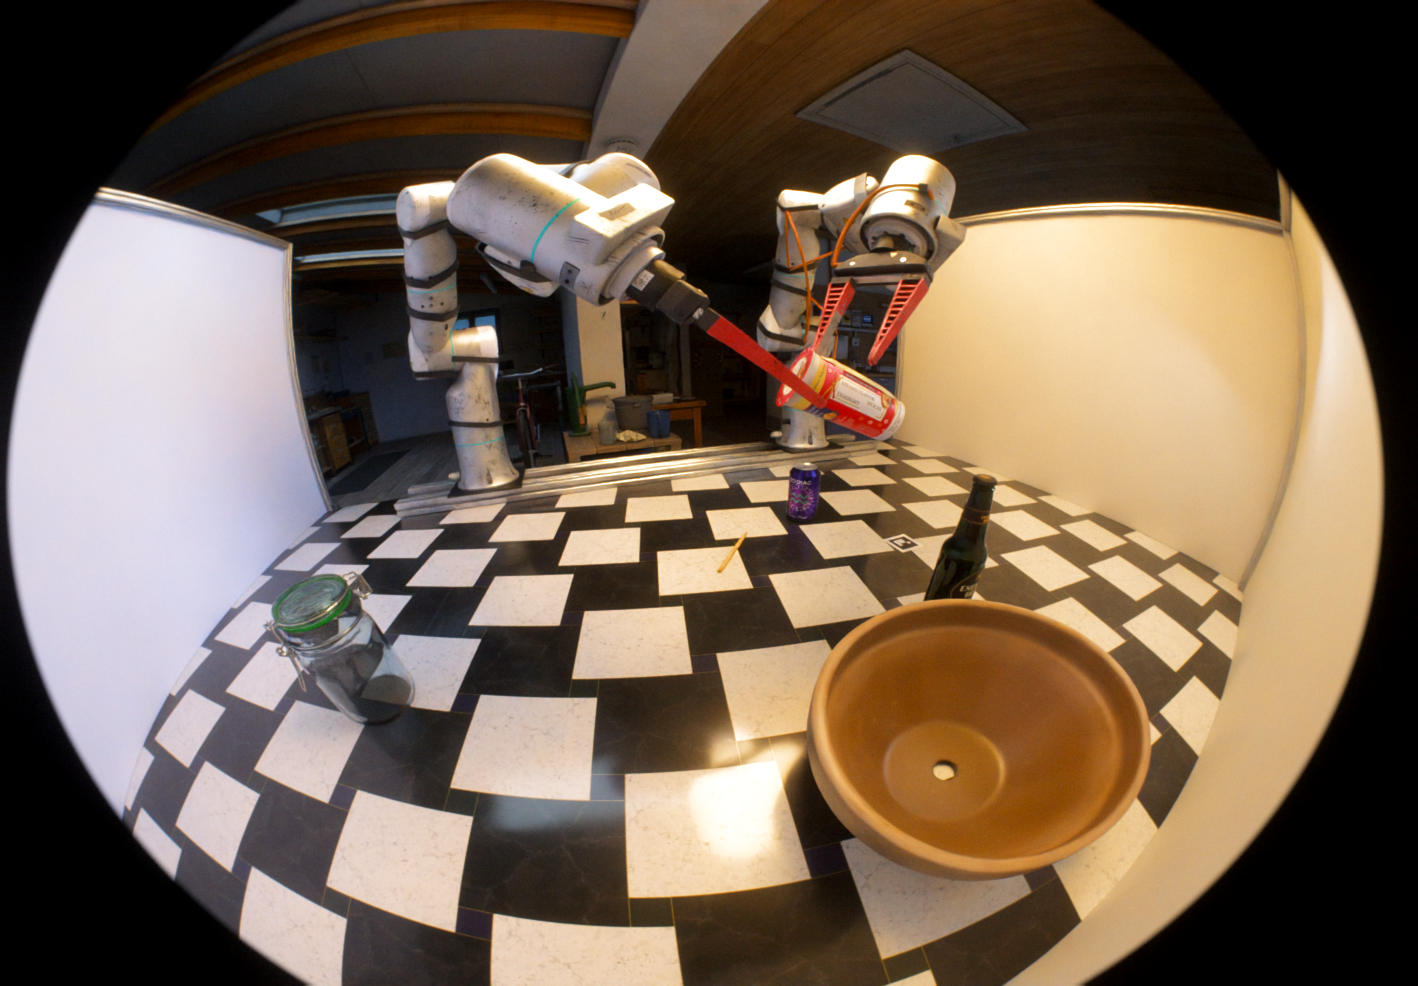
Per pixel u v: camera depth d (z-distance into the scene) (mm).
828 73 760
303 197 1007
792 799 251
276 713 254
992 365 950
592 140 1020
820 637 456
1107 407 640
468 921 110
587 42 498
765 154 1598
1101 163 692
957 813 196
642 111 840
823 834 212
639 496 927
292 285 3063
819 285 3507
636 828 228
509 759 286
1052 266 651
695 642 461
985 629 313
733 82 893
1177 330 397
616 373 2233
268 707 257
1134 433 581
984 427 1032
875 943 99
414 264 536
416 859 156
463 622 485
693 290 278
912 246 349
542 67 605
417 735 293
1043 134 716
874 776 246
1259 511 262
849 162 1590
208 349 375
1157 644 294
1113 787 109
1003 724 261
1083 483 744
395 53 311
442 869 155
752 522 778
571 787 264
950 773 244
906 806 217
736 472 1074
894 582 555
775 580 584
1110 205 396
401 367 5193
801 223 742
